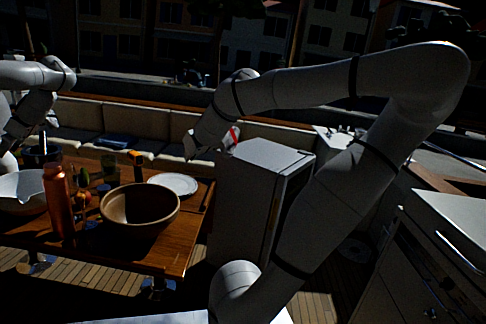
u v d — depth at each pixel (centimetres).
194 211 112.1
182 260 84.5
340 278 183.3
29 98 67.3
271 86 42.1
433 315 75.8
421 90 28.6
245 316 34.7
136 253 83.6
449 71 27.1
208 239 172.6
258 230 146.9
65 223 81.4
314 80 37.8
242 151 153.9
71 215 83.3
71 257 77.9
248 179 142.3
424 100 28.9
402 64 30.1
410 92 29.4
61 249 76.8
